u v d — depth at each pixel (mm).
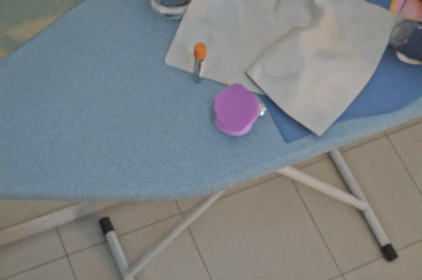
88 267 1849
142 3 1139
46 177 994
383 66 1112
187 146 1029
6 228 1799
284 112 1063
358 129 1060
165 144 1028
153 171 1008
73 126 1032
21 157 1005
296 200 1970
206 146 1031
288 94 1058
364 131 1062
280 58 1067
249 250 1897
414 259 1912
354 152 2048
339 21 1142
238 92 1030
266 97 1072
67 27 1110
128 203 1937
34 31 1241
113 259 1863
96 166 1006
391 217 1964
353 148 2054
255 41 1115
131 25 1119
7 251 1855
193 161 1019
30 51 1086
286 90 1060
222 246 1898
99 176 1000
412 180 2019
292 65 1063
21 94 1051
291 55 1065
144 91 1066
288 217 1946
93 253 1867
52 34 1102
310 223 1942
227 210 1945
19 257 1849
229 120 1007
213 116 1054
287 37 1077
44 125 1030
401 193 1998
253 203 1959
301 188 1988
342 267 1890
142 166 1010
